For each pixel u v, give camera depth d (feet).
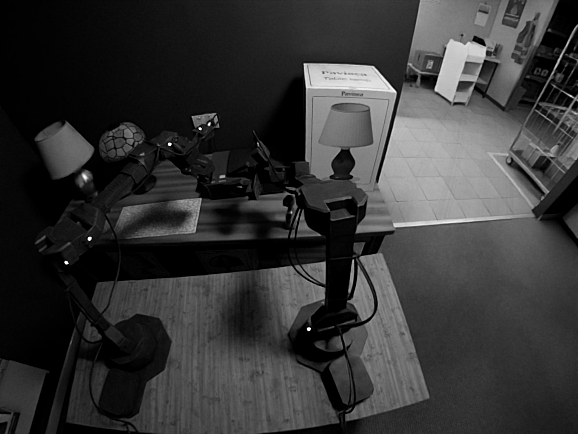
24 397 2.132
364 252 3.338
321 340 1.810
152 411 1.614
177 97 3.058
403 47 2.645
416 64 11.680
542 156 6.239
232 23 2.393
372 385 1.633
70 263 1.086
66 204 4.164
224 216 2.939
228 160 3.146
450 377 3.589
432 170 7.281
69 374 3.542
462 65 9.127
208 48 2.597
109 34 2.234
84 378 1.719
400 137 8.510
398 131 8.791
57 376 3.281
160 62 2.641
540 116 11.122
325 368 1.867
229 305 2.282
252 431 1.565
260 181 2.302
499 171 7.332
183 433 1.523
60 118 2.955
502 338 3.893
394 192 6.646
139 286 2.392
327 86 2.172
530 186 6.839
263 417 1.639
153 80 2.813
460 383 3.490
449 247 5.416
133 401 1.606
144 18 2.185
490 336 3.962
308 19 2.410
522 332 3.895
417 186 6.799
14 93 2.456
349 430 3.213
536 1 6.987
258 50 2.681
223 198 3.135
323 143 2.620
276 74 2.946
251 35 2.527
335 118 2.379
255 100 3.220
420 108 10.271
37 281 3.289
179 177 3.452
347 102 2.236
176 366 1.886
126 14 2.103
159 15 2.193
